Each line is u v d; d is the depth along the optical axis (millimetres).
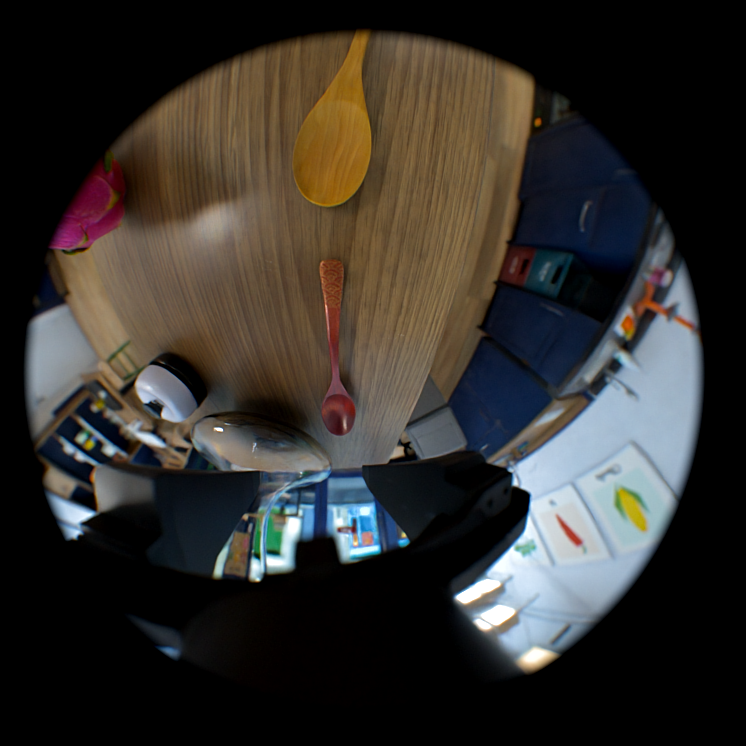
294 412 198
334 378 152
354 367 162
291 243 88
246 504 63
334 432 194
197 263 80
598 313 527
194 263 79
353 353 151
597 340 367
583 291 547
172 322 102
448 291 119
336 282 104
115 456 865
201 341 121
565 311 520
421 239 93
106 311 607
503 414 1047
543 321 666
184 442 1151
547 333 649
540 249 597
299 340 136
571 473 666
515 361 986
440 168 61
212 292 97
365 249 97
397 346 150
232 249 82
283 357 145
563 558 437
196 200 53
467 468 53
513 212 666
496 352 1132
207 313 106
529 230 599
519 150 363
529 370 899
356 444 267
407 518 62
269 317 119
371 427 236
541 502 835
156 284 77
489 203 656
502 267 930
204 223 65
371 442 268
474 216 81
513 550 902
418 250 98
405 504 65
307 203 73
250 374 153
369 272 107
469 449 1405
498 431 1079
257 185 59
